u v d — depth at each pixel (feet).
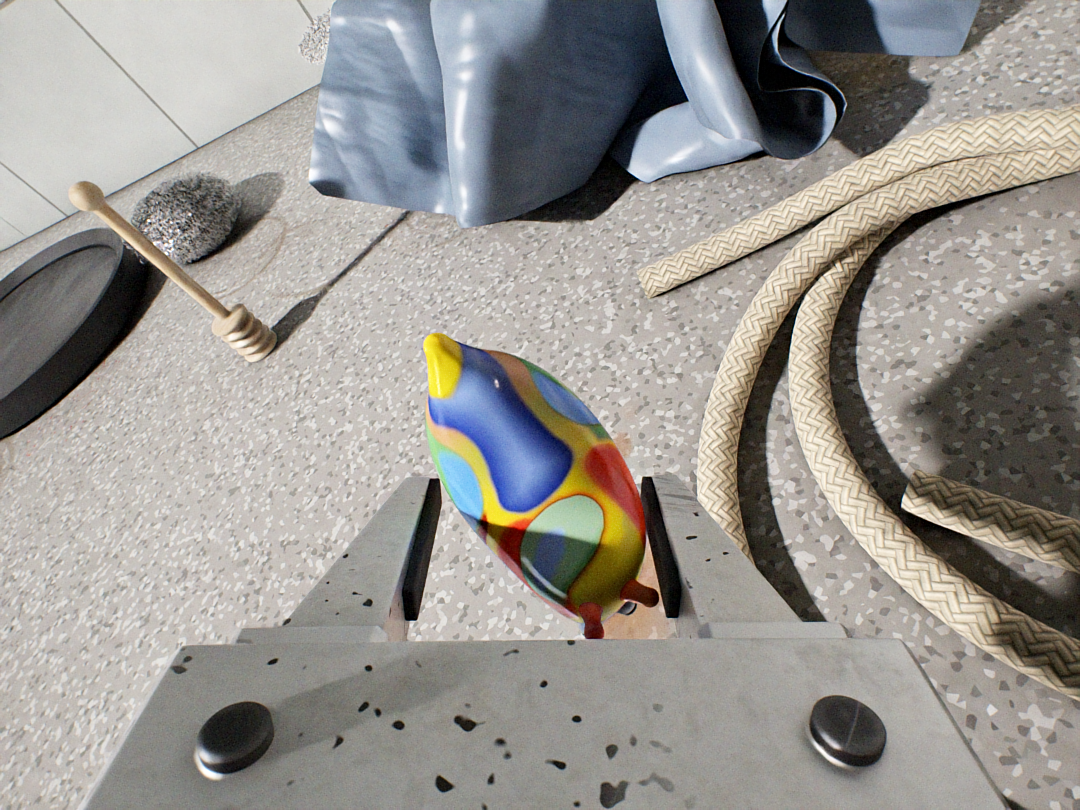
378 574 0.352
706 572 0.353
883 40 0.911
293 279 1.318
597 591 0.385
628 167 1.034
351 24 1.156
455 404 0.380
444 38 0.876
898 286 0.754
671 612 0.365
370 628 0.304
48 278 1.709
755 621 0.318
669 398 0.798
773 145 0.829
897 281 0.758
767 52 0.841
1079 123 0.685
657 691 0.216
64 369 1.414
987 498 0.564
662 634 0.650
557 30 0.870
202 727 0.199
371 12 1.145
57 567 1.114
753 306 0.752
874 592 0.595
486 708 0.211
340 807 0.184
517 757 0.197
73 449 1.303
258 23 1.713
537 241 1.068
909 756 0.197
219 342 1.301
